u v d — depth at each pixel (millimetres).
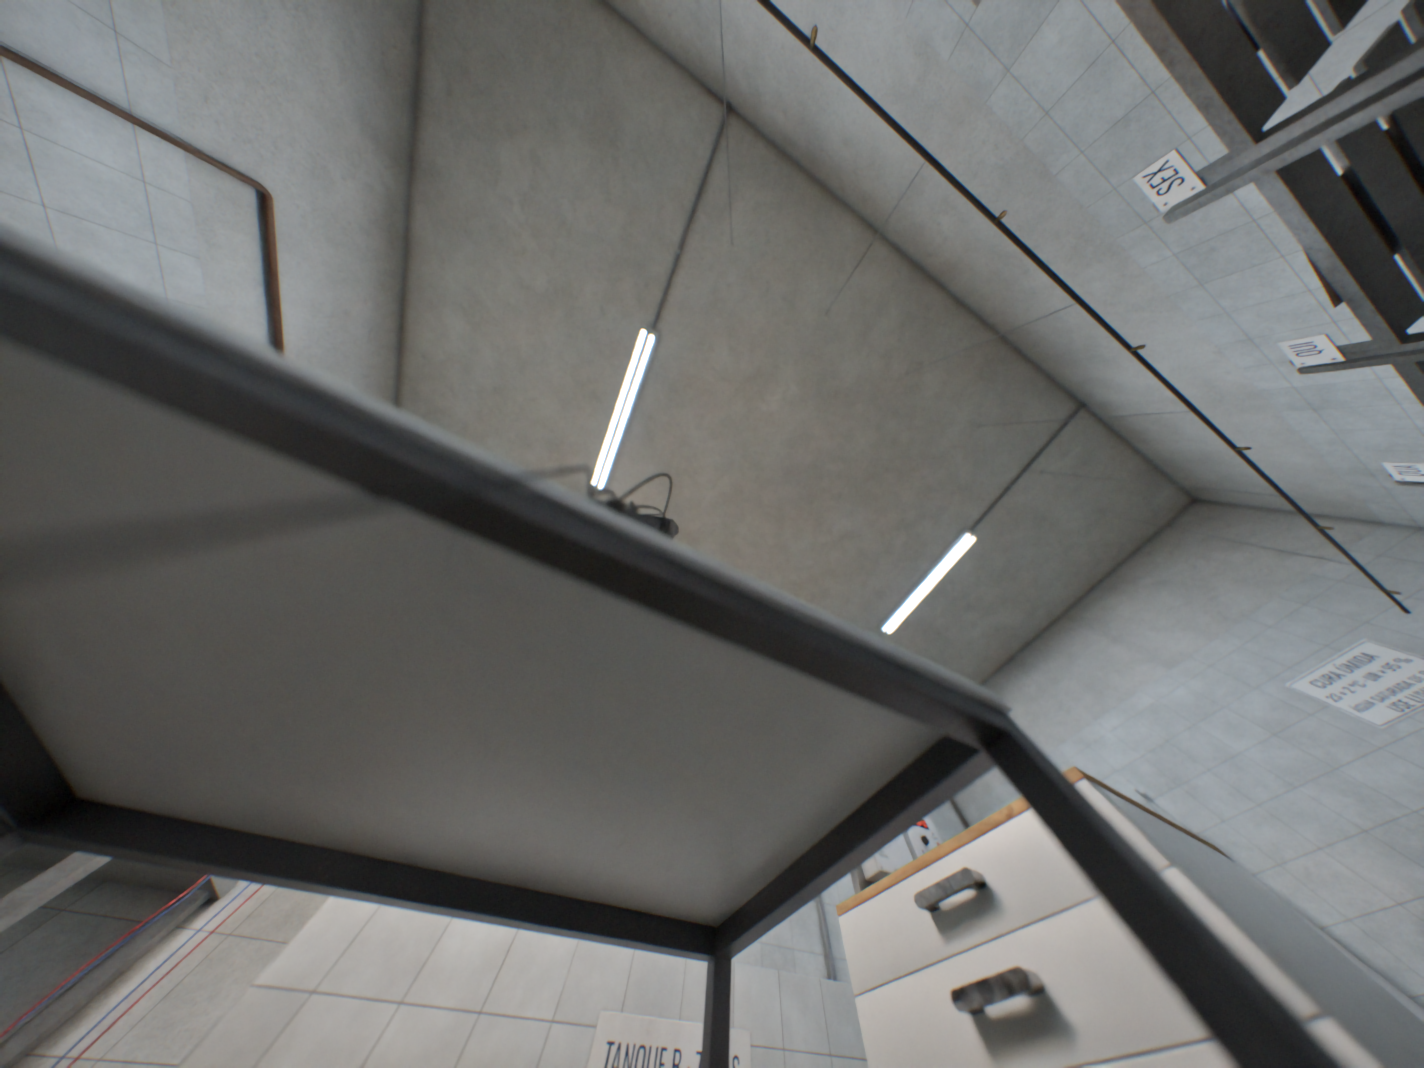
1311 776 1629
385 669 389
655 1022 677
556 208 1751
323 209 1469
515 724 433
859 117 1329
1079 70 916
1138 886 251
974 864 628
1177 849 514
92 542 75
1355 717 1597
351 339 1779
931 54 1048
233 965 878
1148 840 472
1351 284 709
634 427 2235
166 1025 783
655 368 2082
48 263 224
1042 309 1689
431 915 653
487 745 451
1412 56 469
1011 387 2146
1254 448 1768
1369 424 1348
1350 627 1712
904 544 2637
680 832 555
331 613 353
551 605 350
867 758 471
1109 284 1398
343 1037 516
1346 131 549
